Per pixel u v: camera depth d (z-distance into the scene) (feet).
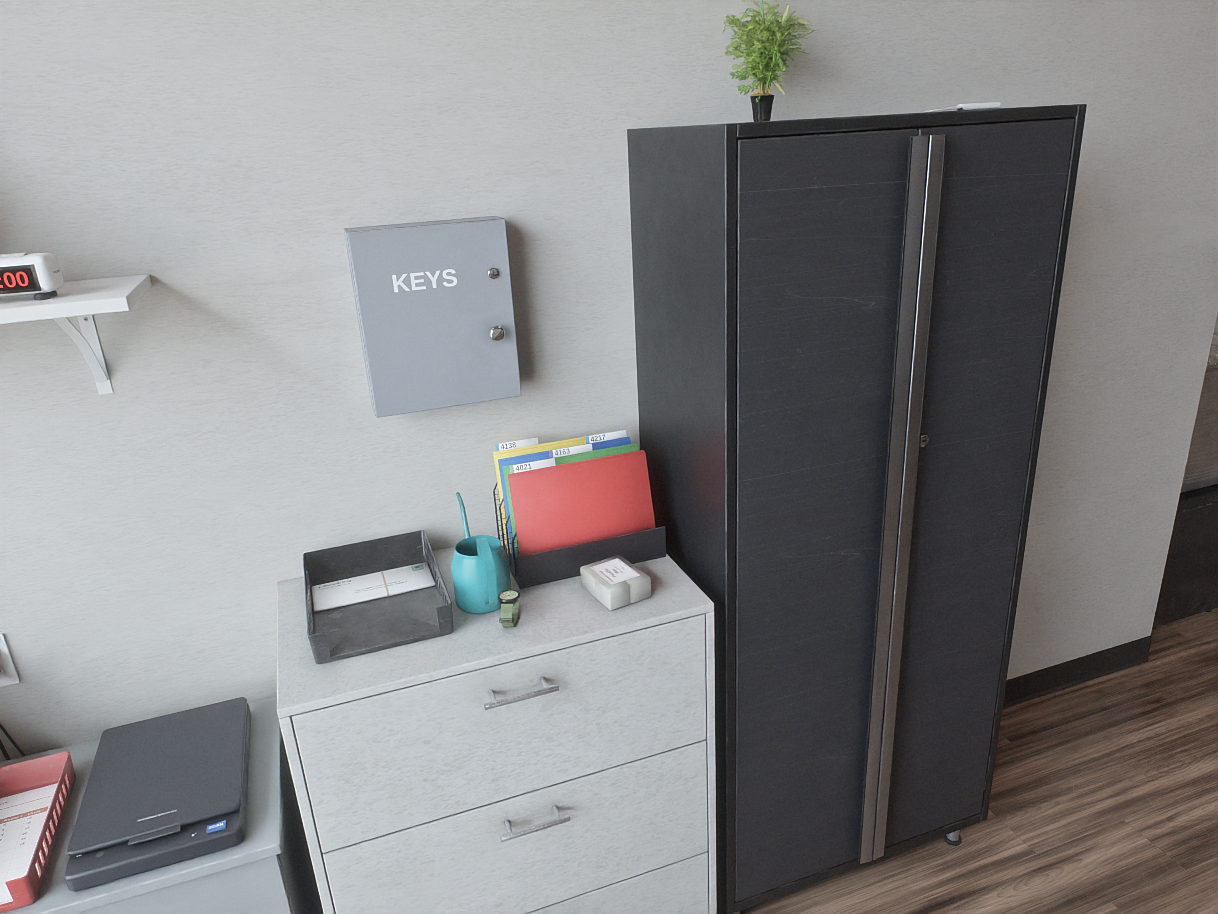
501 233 5.426
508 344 5.678
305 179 5.207
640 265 5.943
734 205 4.660
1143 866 7.154
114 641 5.712
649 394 6.201
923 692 6.477
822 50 6.078
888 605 5.918
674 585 5.612
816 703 6.121
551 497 5.717
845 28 6.084
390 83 5.197
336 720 4.732
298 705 4.625
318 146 5.173
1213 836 7.406
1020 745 8.583
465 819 5.258
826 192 4.826
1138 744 8.509
